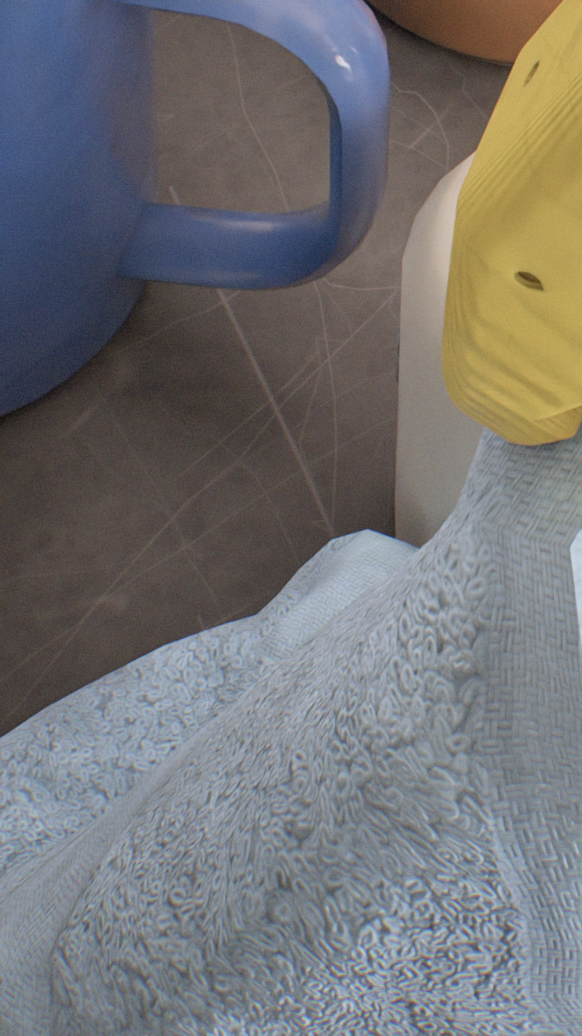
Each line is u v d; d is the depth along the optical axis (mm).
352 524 325
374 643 142
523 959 144
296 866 147
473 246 110
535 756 131
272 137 368
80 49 283
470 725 133
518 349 117
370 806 140
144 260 324
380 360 343
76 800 282
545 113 102
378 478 331
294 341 344
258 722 165
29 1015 179
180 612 315
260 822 152
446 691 134
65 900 179
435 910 143
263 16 274
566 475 126
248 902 151
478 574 131
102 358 339
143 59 306
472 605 132
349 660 146
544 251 108
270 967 153
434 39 377
